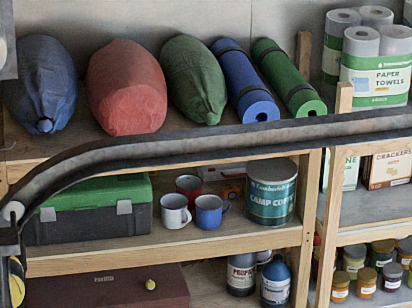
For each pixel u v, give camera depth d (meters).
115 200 2.536
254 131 1.595
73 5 2.735
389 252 3.045
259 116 2.524
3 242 1.468
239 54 2.746
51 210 2.498
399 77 2.687
